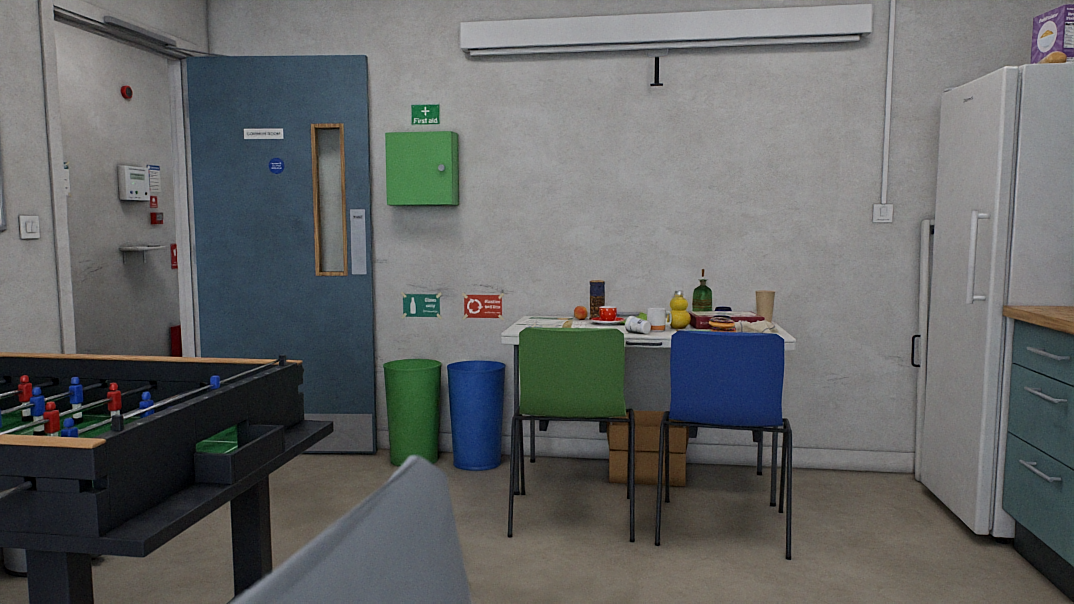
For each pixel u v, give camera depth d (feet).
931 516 10.308
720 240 12.198
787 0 11.665
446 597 1.603
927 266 11.547
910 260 11.782
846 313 12.013
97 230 17.108
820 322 12.089
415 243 12.996
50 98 9.679
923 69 11.469
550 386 9.515
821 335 12.108
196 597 8.135
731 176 12.067
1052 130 8.771
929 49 11.427
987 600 8.023
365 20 12.725
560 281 12.673
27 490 4.139
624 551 9.240
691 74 12.000
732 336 8.879
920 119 11.548
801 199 11.939
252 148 12.621
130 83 18.123
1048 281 8.946
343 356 12.942
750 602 7.995
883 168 11.661
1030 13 11.165
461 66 12.554
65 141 16.135
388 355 13.285
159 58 19.177
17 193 9.255
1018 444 8.862
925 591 8.222
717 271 12.256
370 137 12.923
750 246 12.135
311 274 12.811
